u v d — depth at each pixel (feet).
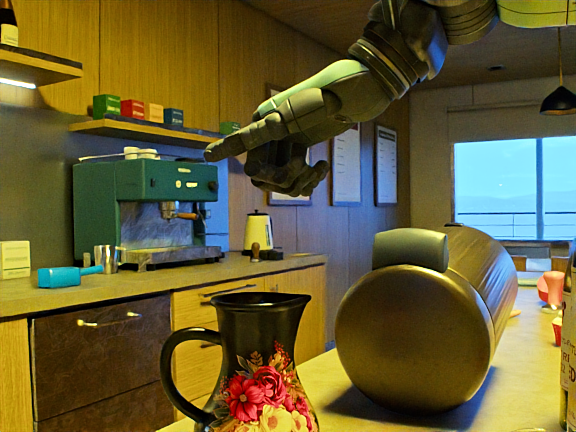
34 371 5.108
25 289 5.550
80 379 5.553
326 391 2.274
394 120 19.330
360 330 1.953
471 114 19.468
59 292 5.324
